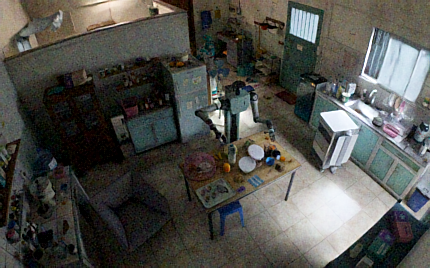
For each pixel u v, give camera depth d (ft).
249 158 9.244
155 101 13.169
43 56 9.560
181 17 11.873
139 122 12.392
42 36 15.325
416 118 9.875
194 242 9.557
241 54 20.843
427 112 8.775
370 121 10.956
